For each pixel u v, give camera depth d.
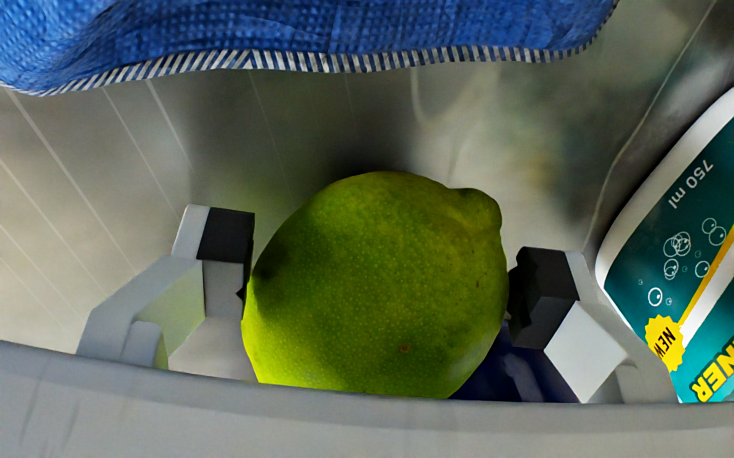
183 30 0.105
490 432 0.080
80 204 0.127
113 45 0.100
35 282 0.138
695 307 0.156
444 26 0.121
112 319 0.092
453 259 0.112
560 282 0.119
